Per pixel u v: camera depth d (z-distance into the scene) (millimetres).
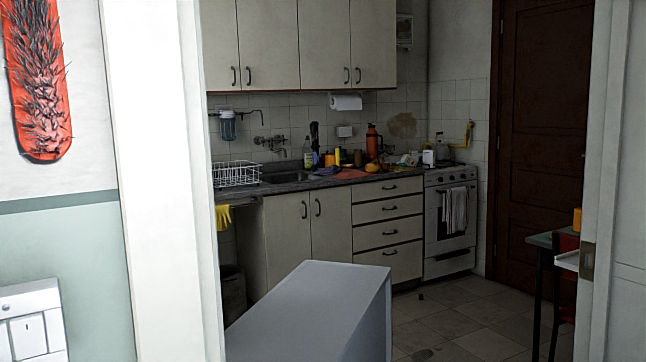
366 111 3602
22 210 399
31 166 398
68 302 426
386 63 3274
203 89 618
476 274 3615
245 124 3137
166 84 427
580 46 2712
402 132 3802
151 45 417
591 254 1056
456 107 3615
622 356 1021
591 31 2648
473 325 2815
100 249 433
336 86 3101
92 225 427
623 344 1016
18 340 381
